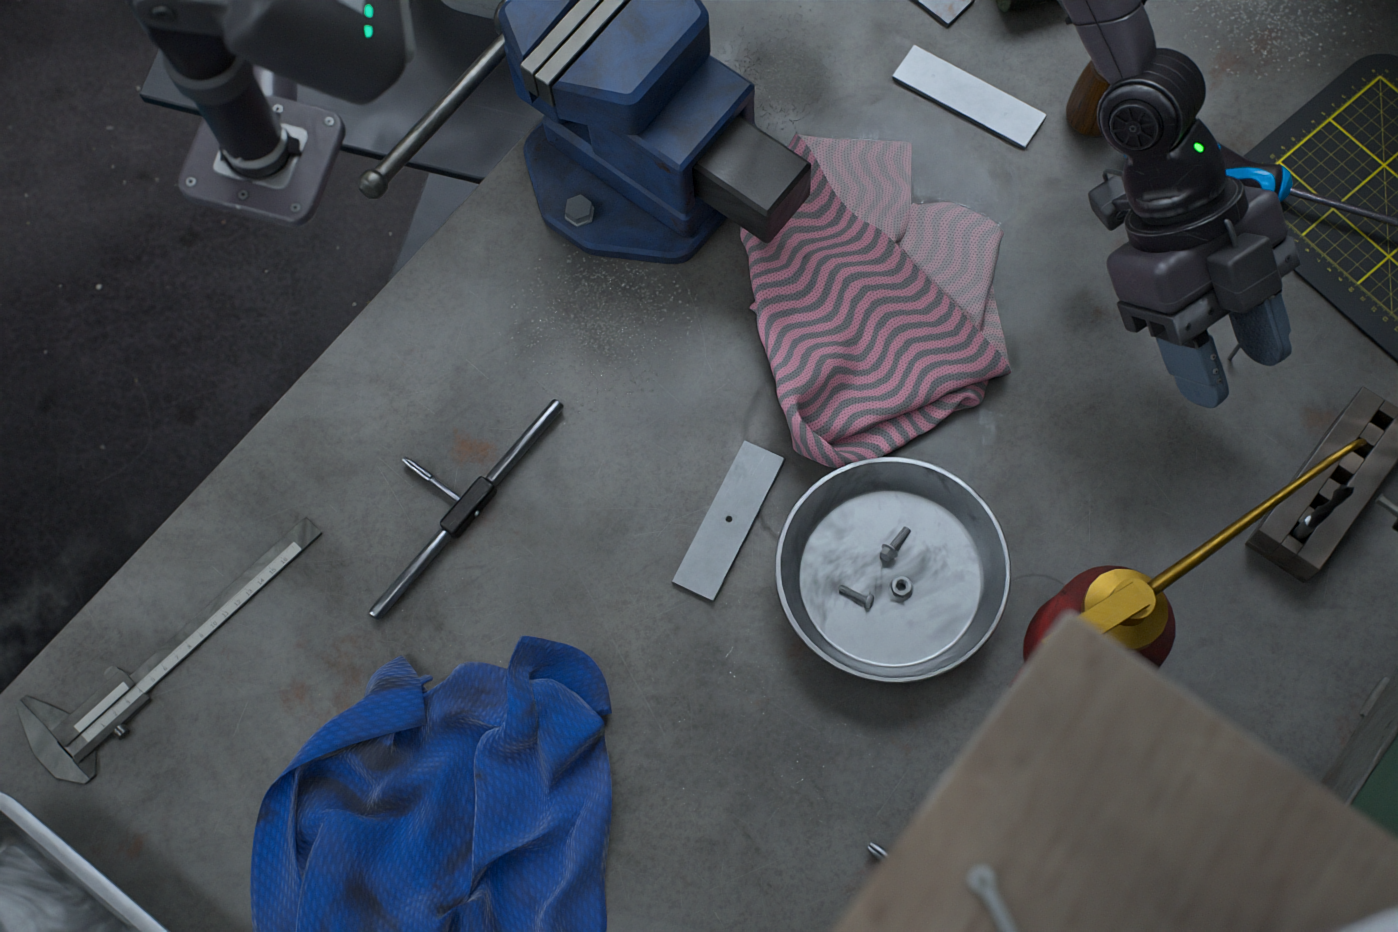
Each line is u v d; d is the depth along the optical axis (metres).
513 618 1.101
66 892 1.047
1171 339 1.001
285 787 1.059
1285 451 1.127
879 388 1.128
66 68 2.248
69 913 1.043
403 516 1.126
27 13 2.277
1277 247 1.008
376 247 2.153
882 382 1.129
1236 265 0.969
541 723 1.044
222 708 1.086
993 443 1.133
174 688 1.091
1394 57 1.219
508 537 1.119
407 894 1.036
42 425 2.082
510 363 1.161
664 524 1.120
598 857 1.037
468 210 1.201
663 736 1.073
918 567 1.090
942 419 1.131
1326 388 1.141
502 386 1.155
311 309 2.126
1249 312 1.042
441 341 1.168
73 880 1.044
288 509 1.129
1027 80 1.225
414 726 1.053
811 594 1.086
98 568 2.019
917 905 0.395
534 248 1.190
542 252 1.189
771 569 1.108
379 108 1.295
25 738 1.082
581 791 1.054
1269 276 0.982
